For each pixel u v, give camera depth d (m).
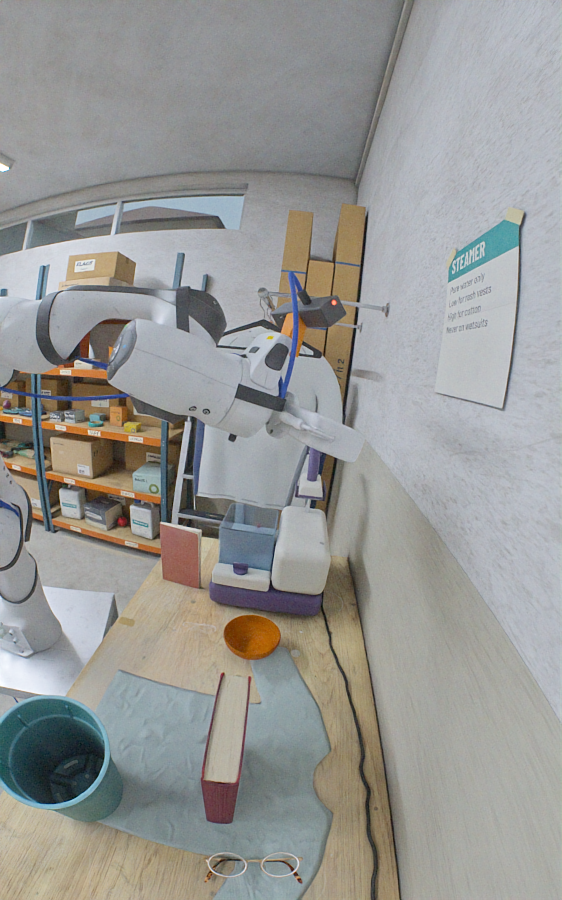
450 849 0.132
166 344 0.287
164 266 2.065
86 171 1.652
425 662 0.367
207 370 0.310
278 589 0.705
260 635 0.634
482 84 0.241
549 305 0.228
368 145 1.329
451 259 0.444
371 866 0.178
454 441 0.427
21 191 1.692
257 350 0.360
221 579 0.704
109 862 0.141
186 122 1.260
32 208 1.949
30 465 2.022
